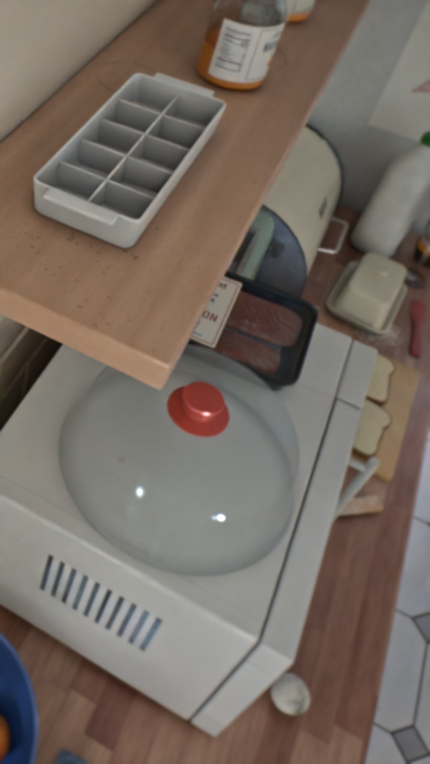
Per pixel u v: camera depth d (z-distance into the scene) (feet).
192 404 2.400
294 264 4.496
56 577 2.685
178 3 3.065
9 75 2.115
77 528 2.477
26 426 2.755
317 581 3.334
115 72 2.598
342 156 5.327
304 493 2.655
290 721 2.908
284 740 2.858
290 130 2.406
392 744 5.557
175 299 1.799
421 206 4.698
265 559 2.450
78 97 2.455
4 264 1.842
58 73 2.446
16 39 2.057
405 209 4.692
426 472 7.351
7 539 2.709
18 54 2.110
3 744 2.564
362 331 4.496
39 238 1.924
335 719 2.925
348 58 4.914
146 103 2.416
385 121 5.030
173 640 2.517
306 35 2.937
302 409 2.912
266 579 2.401
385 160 5.187
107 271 1.853
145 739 2.827
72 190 2.062
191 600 2.333
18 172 2.126
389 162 5.181
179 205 2.072
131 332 1.709
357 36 4.805
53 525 2.483
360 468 2.980
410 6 4.548
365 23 4.735
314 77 2.685
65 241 1.923
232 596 2.352
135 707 2.905
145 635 2.600
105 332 1.703
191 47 2.783
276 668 2.286
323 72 2.719
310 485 2.677
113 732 2.836
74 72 2.577
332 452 2.784
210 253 1.933
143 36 2.819
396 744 5.565
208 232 1.995
